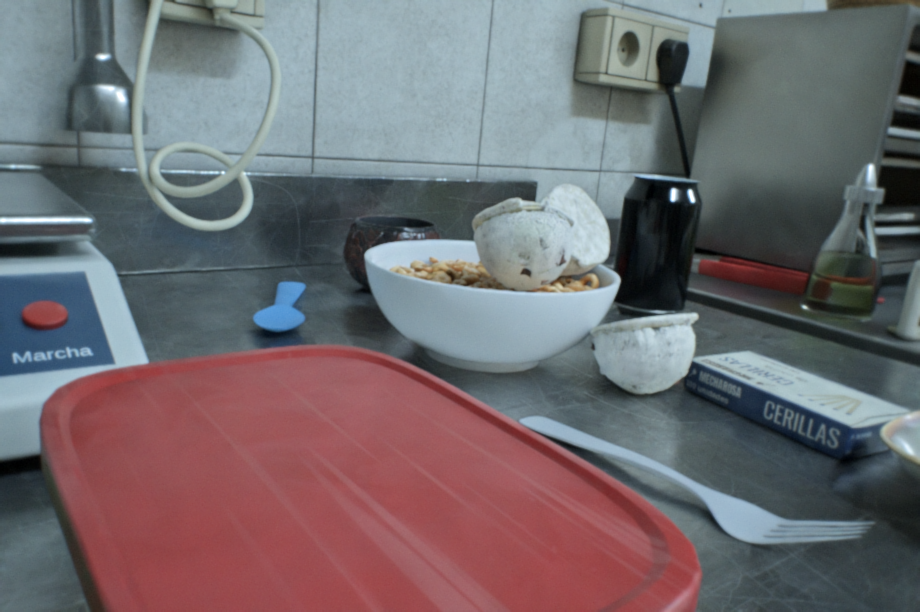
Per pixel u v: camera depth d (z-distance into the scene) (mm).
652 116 969
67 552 237
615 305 654
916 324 611
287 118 669
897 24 716
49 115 555
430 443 194
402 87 732
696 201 595
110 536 141
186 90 610
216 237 643
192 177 618
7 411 265
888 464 362
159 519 148
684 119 1010
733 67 861
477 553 146
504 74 804
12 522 250
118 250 597
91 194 575
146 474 165
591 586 139
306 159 690
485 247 422
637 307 613
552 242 410
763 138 838
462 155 798
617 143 941
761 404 398
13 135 545
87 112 497
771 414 393
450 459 186
